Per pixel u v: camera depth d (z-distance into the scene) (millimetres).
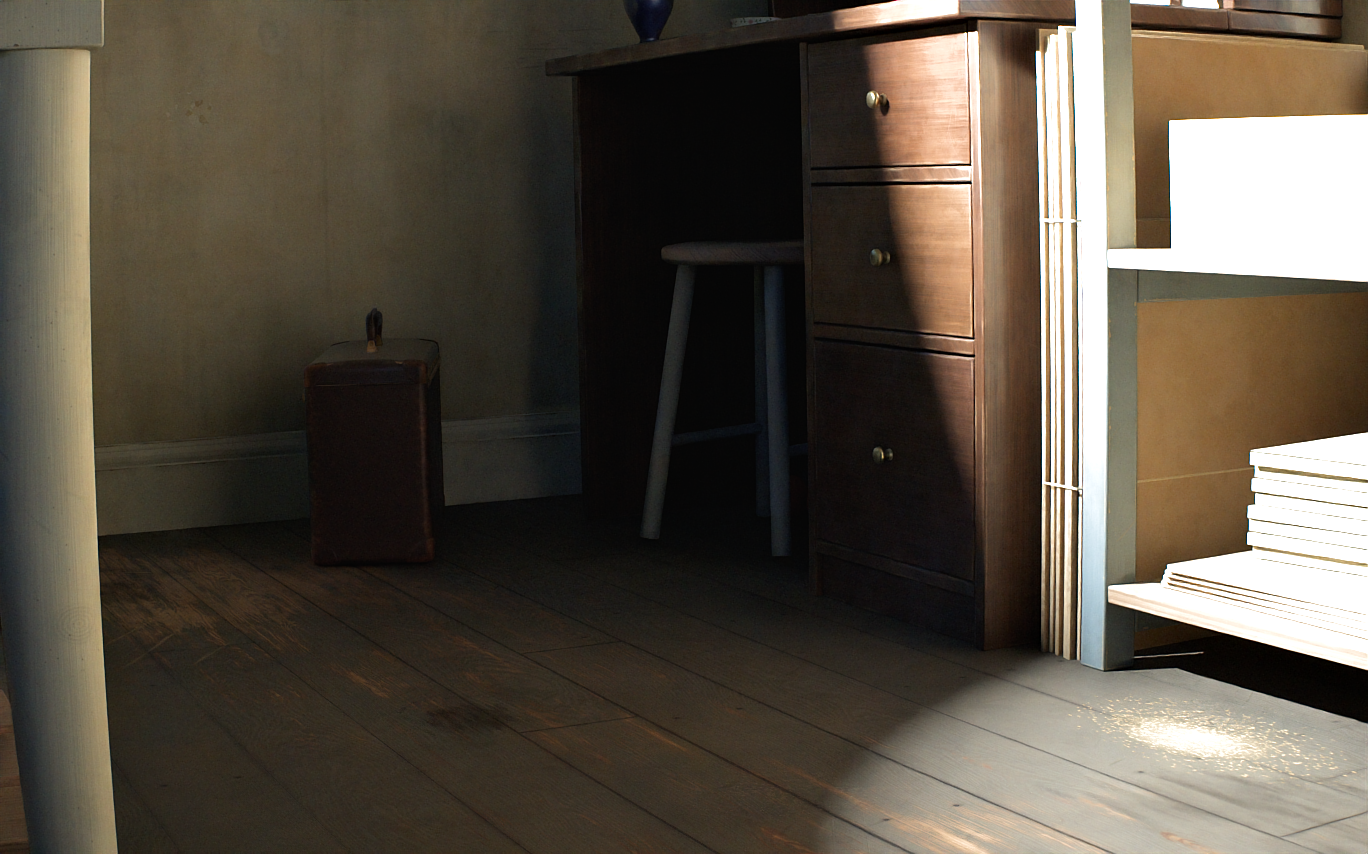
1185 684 2133
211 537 3232
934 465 2404
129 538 3228
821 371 2631
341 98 3399
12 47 946
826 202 2590
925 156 2376
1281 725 1946
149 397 3293
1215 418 2330
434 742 1993
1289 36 2476
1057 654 2296
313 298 3407
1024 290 2315
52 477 981
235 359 3355
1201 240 2113
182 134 3280
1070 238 2223
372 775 1877
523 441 3586
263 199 3353
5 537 984
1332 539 1986
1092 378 2197
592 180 3298
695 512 3404
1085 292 2198
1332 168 1926
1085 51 2162
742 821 1722
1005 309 2305
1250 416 2355
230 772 1883
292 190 3374
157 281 3283
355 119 3413
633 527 3266
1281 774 1780
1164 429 2295
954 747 1932
